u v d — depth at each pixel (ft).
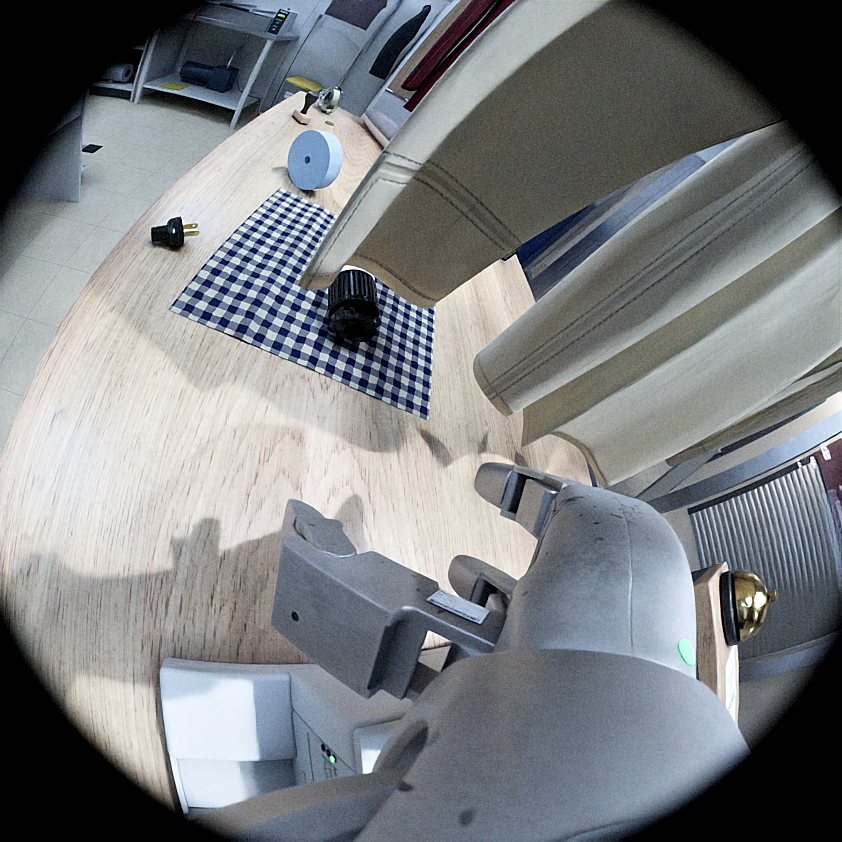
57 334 0.504
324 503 0.809
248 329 0.868
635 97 0.282
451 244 0.518
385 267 0.561
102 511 0.475
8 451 0.352
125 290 0.668
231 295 0.883
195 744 0.307
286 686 0.464
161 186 4.024
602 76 0.270
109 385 0.575
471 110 0.277
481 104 0.306
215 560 0.593
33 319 2.174
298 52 5.442
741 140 0.290
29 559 0.318
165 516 0.564
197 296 0.809
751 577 0.686
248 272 0.953
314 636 0.214
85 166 2.985
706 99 0.252
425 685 0.205
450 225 0.493
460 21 1.336
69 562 0.383
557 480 0.411
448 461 1.127
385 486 0.939
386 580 0.232
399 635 0.203
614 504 0.249
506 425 1.421
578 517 0.226
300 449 0.833
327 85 6.686
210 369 0.763
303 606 0.223
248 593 0.603
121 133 3.682
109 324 0.613
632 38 0.205
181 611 0.498
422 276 0.570
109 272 0.645
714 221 0.274
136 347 0.649
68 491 0.436
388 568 0.253
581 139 0.356
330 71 6.290
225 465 0.697
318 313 1.059
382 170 0.303
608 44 0.224
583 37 0.219
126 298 0.664
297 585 0.228
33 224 2.234
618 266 0.415
